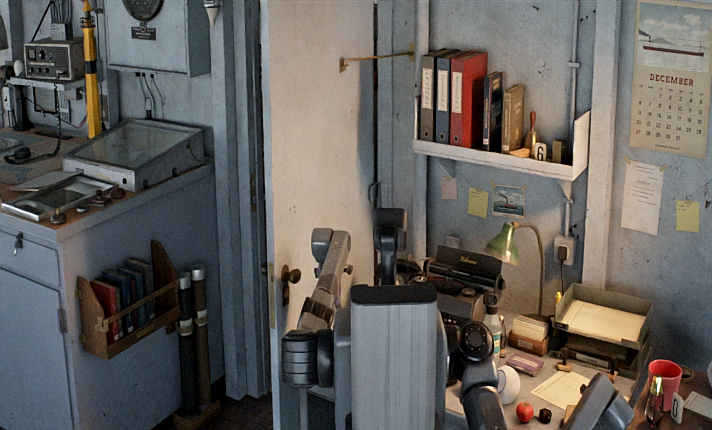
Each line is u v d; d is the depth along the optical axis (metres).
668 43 2.907
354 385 1.951
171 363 4.081
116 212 3.610
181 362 4.039
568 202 3.222
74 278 3.467
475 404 2.073
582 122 2.987
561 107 3.185
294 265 3.206
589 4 3.043
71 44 4.275
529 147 3.200
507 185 3.376
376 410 1.954
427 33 3.384
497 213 3.423
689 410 2.460
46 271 3.460
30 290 3.550
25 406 3.773
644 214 3.086
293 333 2.149
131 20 4.108
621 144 3.083
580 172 3.036
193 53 3.965
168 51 4.008
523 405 2.607
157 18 4.007
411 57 3.494
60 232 3.340
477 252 3.513
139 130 4.198
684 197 2.989
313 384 2.140
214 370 4.390
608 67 2.973
